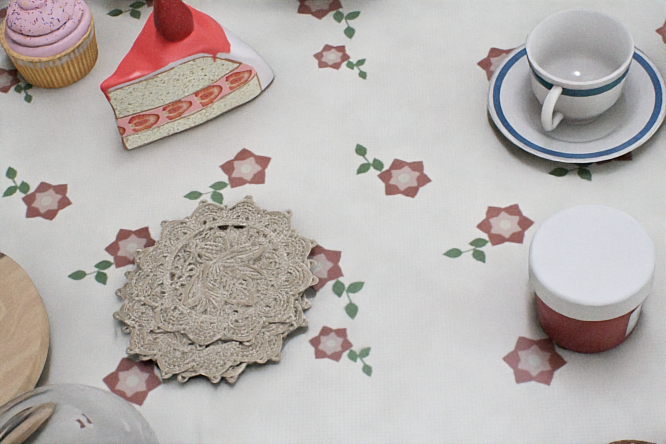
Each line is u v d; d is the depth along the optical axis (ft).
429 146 2.675
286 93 2.803
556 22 2.615
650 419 2.262
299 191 2.641
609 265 2.228
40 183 2.725
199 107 2.726
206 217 2.582
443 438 2.281
